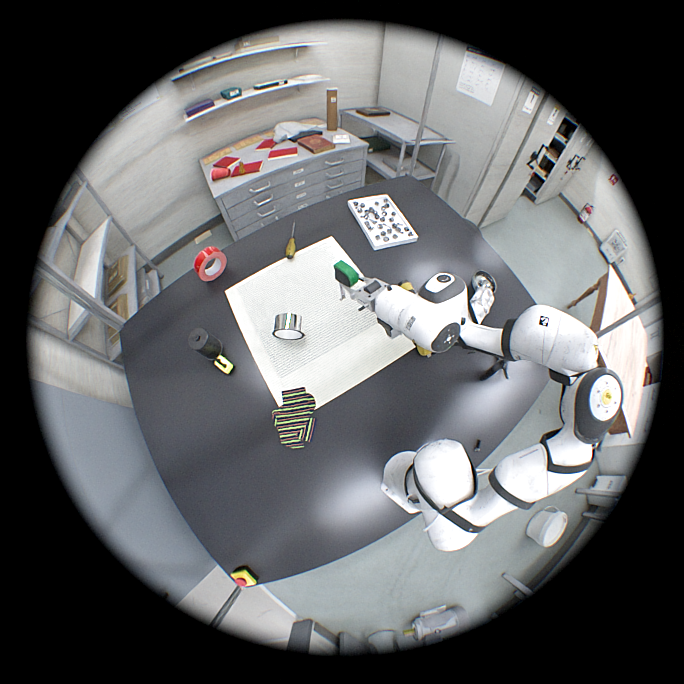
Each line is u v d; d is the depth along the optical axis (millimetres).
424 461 377
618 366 767
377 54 923
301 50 740
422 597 931
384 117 1290
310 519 626
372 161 1544
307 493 658
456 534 300
